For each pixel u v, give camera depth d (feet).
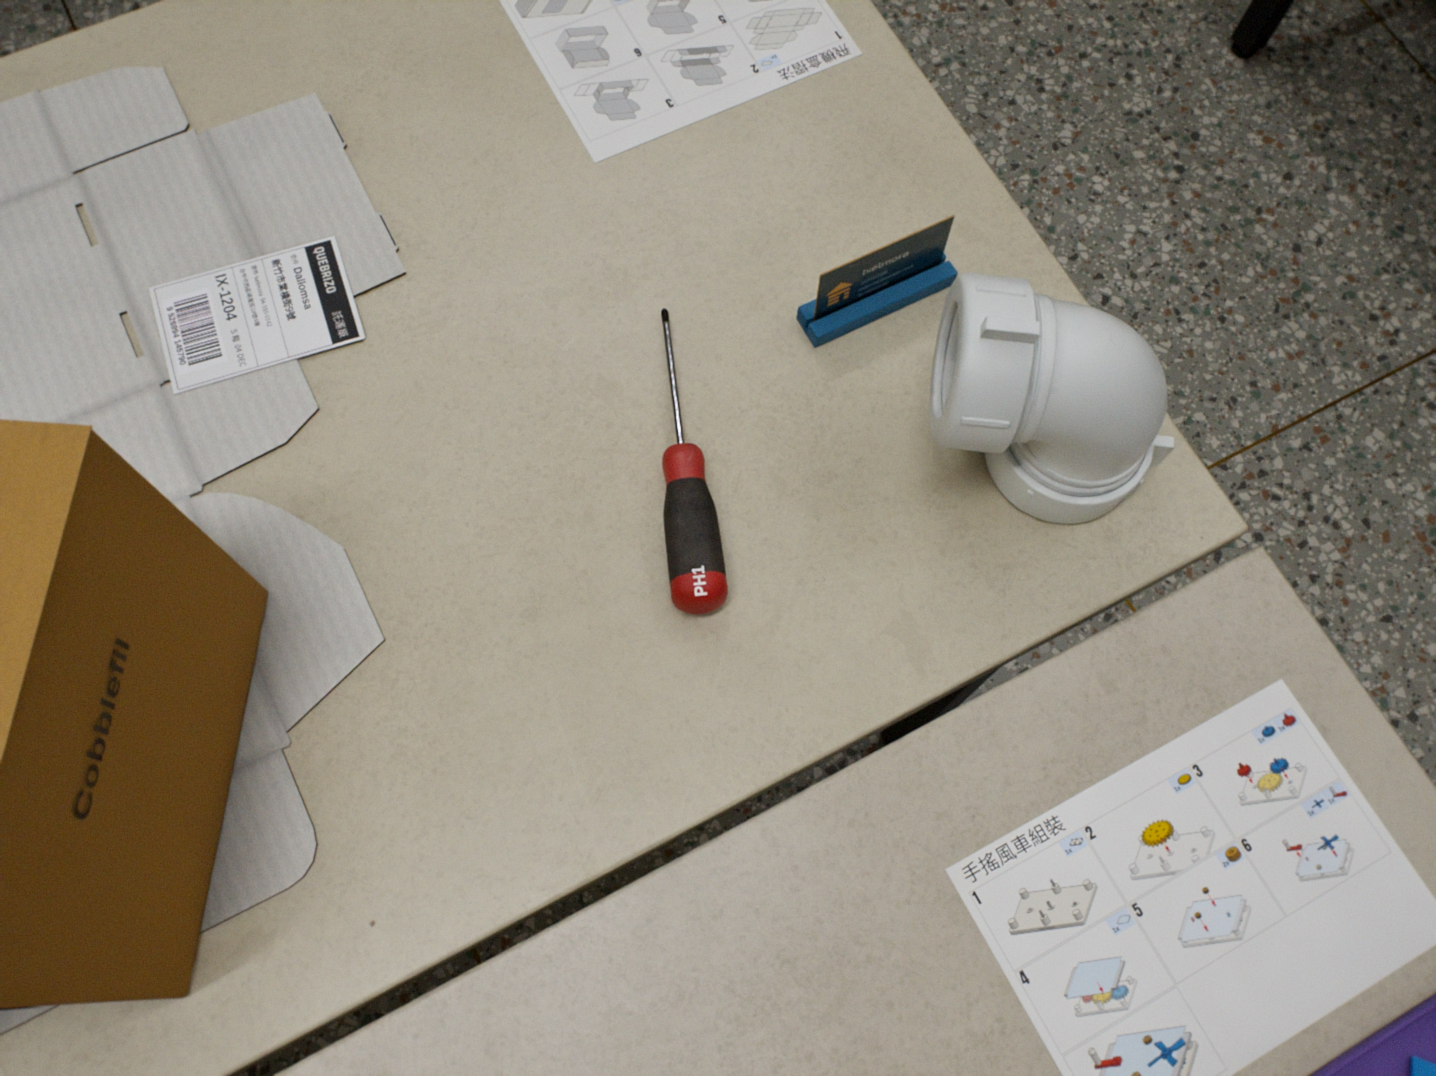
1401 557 4.988
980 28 5.905
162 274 2.338
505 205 2.431
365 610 2.113
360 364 2.294
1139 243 5.492
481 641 2.110
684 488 2.129
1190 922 1.979
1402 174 5.676
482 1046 1.881
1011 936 1.963
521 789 2.023
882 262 2.250
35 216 2.375
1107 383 1.871
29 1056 1.856
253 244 2.369
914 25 5.899
